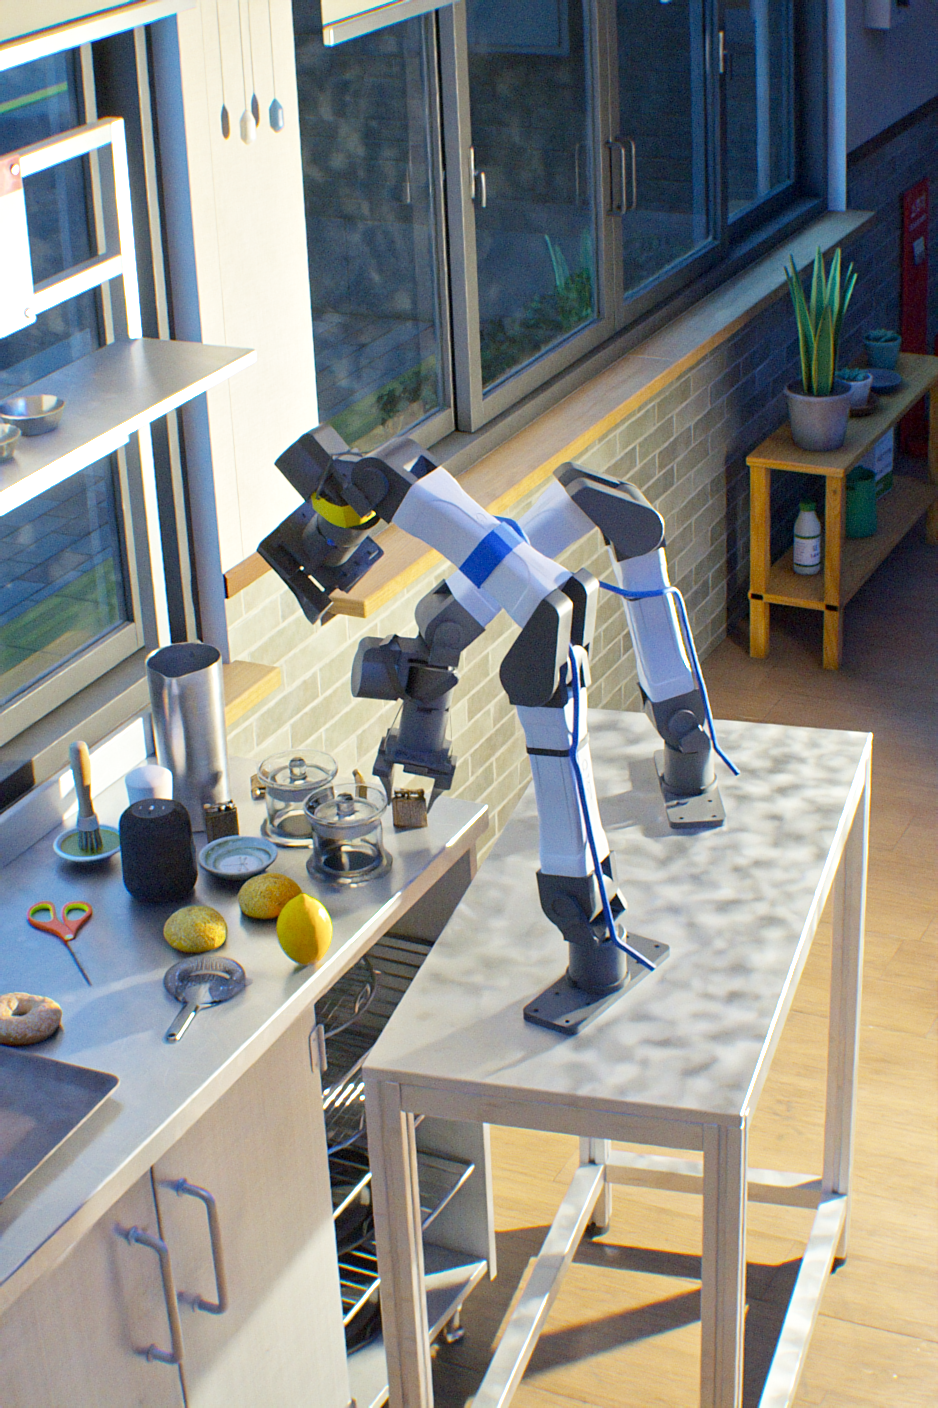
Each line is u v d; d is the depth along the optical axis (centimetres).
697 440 523.9
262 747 374.3
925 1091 391.2
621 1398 327.6
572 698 251.1
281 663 375.6
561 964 269.3
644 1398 327.3
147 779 293.0
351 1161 329.0
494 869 289.6
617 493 283.6
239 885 290.8
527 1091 247.8
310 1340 287.8
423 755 291.1
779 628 562.6
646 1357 335.2
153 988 270.3
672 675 295.2
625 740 319.2
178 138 329.1
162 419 344.3
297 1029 272.8
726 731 320.3
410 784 423.0
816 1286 326.3
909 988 419.9
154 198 331.8
